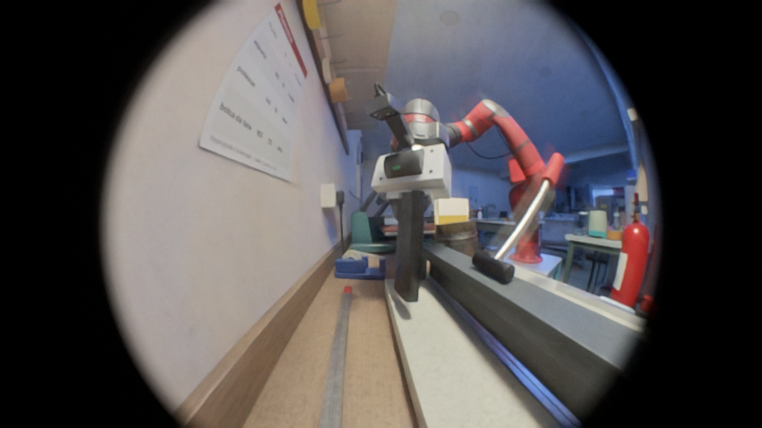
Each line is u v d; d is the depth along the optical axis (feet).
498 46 2.607
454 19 2.053
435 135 0.822
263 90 0.431
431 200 0.822
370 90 2.223
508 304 0.308
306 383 0.370
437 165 0.743
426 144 0.892
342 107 2.665
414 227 0.644
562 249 8.262
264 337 0.419
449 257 0.778
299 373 0.412
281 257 0.779
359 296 1.159
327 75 1.006
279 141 0.700
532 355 0.206
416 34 3.209
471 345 0.424
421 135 0.855
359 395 0.351
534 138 9.335
